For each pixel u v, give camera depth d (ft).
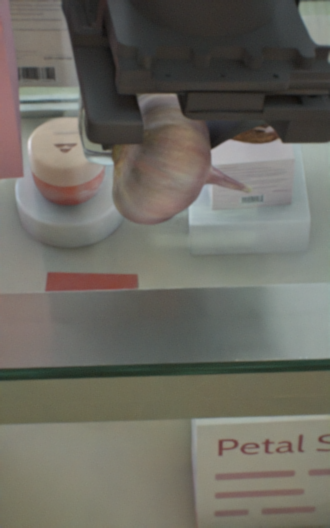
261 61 1.584
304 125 1.623
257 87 1.571
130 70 1.555
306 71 1.597
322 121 1.623
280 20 1.648
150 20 1.612
